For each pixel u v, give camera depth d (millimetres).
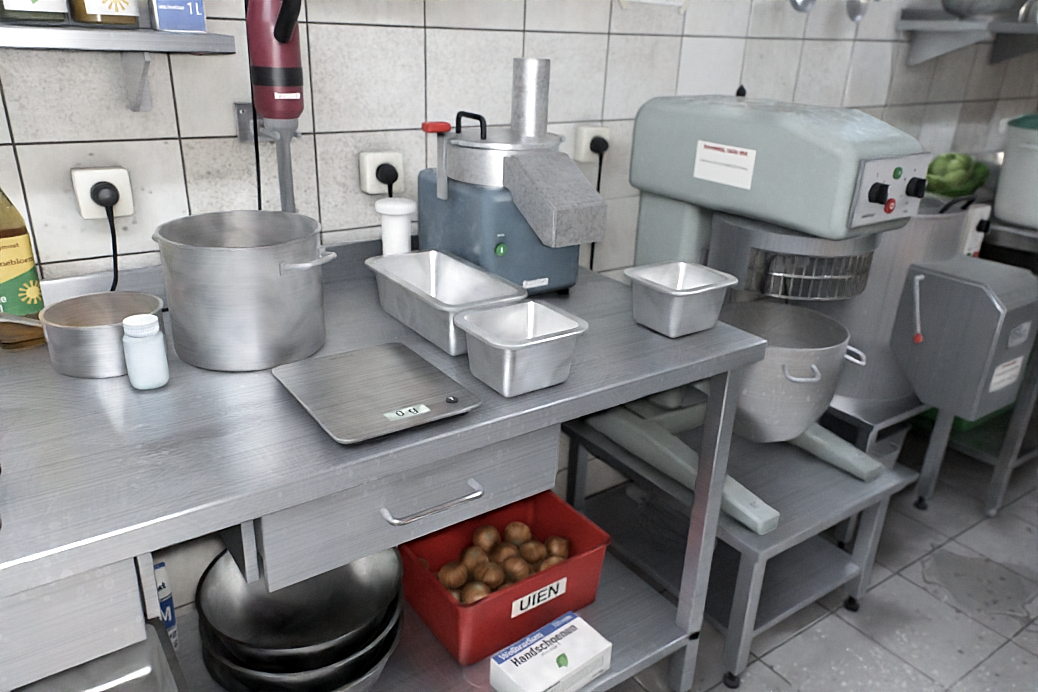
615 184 2046
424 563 1707
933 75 2731
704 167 1742
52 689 1362
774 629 2013
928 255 2091
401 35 1576
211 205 1474
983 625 2065
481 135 1453
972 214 2257
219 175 1464
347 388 1123
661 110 1816
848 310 2182
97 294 1267
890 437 2408
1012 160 2373
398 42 1577
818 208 1531
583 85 1879
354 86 1555
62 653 863
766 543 1669
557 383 1204
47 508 869
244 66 1426
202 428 1045
